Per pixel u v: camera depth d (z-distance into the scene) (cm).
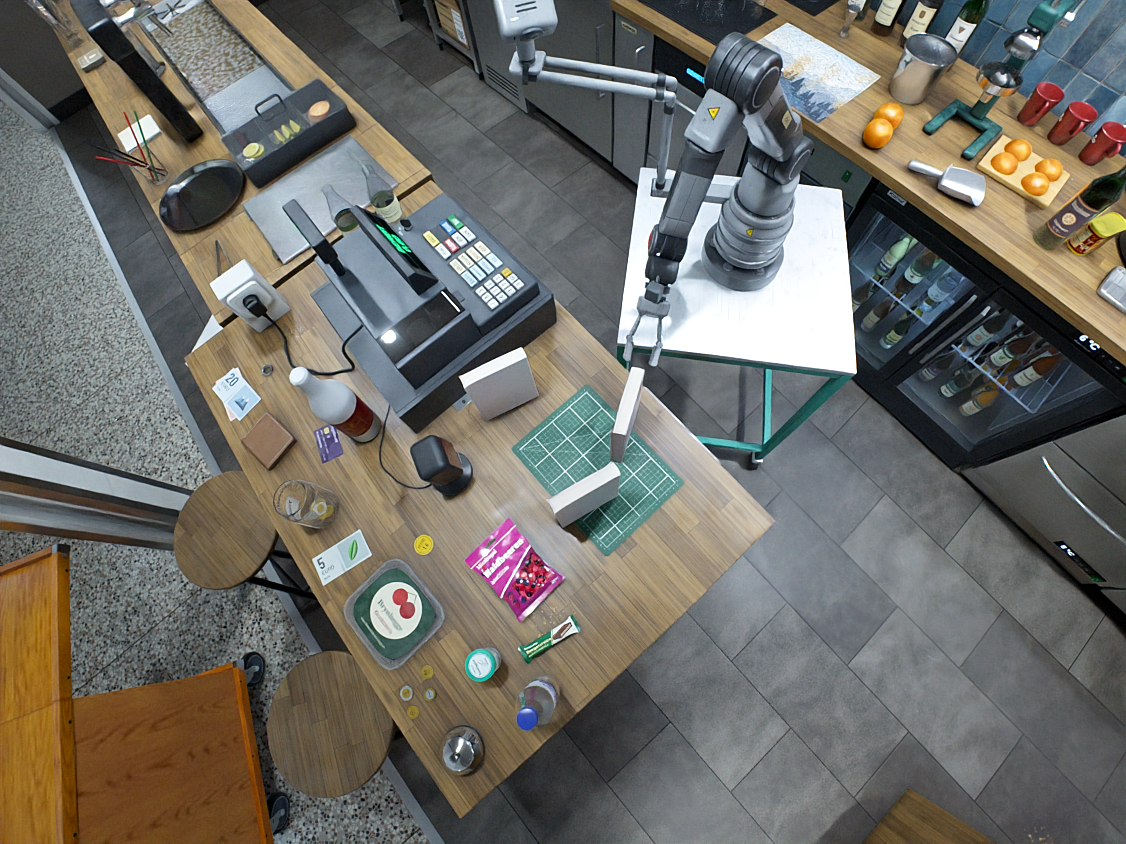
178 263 249.5
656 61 172.7
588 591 95.2
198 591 188.2
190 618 184.6
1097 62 121.3
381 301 96.8
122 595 189.0
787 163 89.2
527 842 153.6
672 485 101.3
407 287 97.6
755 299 120.8
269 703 172.5
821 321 117.8
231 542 127.5
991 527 180.0
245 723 152.9
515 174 254.9
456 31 270.5
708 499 100.1
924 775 153.1
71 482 117.3
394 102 282.6
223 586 123.5
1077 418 130.5
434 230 109.2
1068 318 114.8
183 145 148.8
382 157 139.5
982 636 166.9
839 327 117.0
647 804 155.9
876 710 161.2
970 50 143.0
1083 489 142.4
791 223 107.6
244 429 111.3
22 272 256.5
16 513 107.8
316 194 134.3
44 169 287.4
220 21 174.0
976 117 133.4
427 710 89.0
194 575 124.8
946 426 177.1
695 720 164.2
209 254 131.1
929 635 168.4
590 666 90.4
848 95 141.9
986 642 166.1
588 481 83.4
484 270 104.0
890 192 135.5
